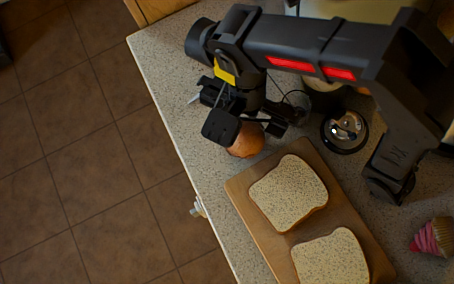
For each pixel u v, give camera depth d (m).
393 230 0.835
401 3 0.824
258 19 0.606
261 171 0.879
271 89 0.939
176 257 1.786
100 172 1.920
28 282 1.830
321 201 0.837
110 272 1.801
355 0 0.760
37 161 1.969
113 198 1.882
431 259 0.813
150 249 1.806
